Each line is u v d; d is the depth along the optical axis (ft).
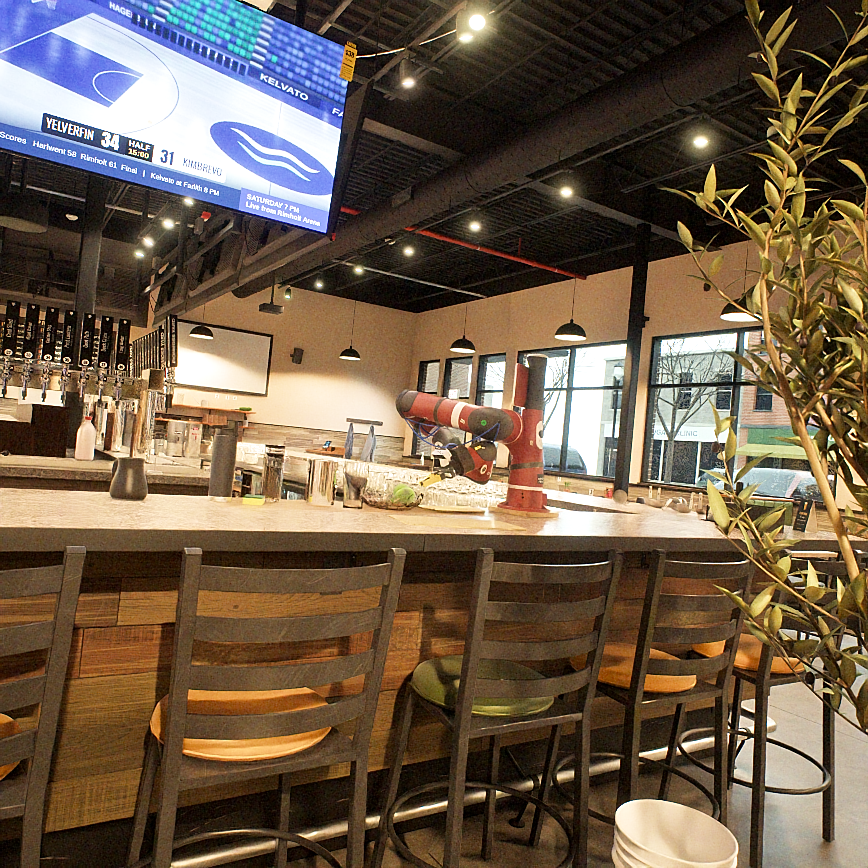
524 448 8.894
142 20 10.190
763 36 13.886
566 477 37.243
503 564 5.520
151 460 13.833
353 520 6.474
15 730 4.544
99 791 5.624
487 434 8.521
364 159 29.125
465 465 8.404
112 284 25.804
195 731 4.386
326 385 48.818
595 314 36.582
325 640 6.642
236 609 6.178
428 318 50.972
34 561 5.337
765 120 22.943
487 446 8.576
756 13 3.113
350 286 49.573
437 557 7.294
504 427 8.491
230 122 11.028
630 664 7.324
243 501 6.956
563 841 7.813
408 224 26.976
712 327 30.466
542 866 7.298
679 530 8.707
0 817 3.938
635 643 8.950
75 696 5.514
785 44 13.744
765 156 2.903
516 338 42.021
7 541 4.392
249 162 11.268
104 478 11.078
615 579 6.227
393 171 30.230
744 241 29.525
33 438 11.963
